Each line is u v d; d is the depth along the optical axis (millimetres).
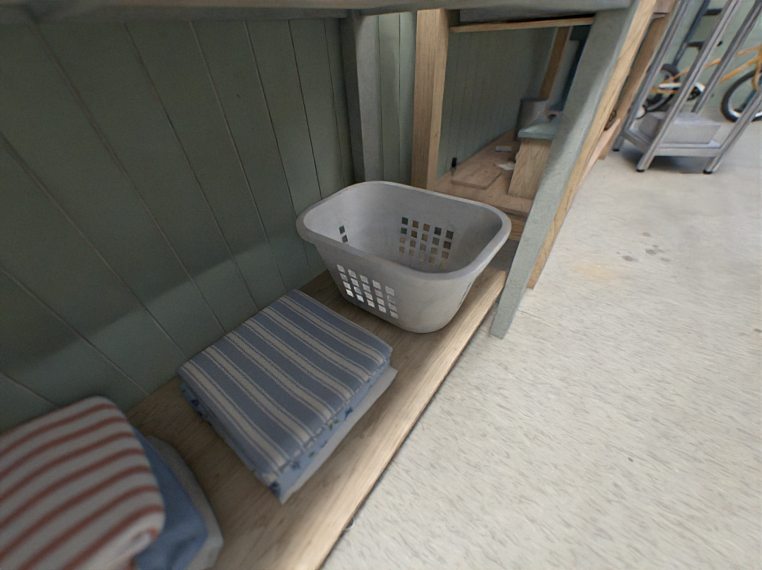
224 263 667
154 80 454
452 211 705
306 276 901
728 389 744
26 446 319
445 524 570
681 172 1771
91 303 500
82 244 461
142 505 288
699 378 770
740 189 1565
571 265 1153
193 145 529
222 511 437
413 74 934
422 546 548
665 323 913
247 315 777
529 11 721
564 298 1018
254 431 425
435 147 1023
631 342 866
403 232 1282
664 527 550
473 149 1551
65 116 397
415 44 888
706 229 1295
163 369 648
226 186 604
